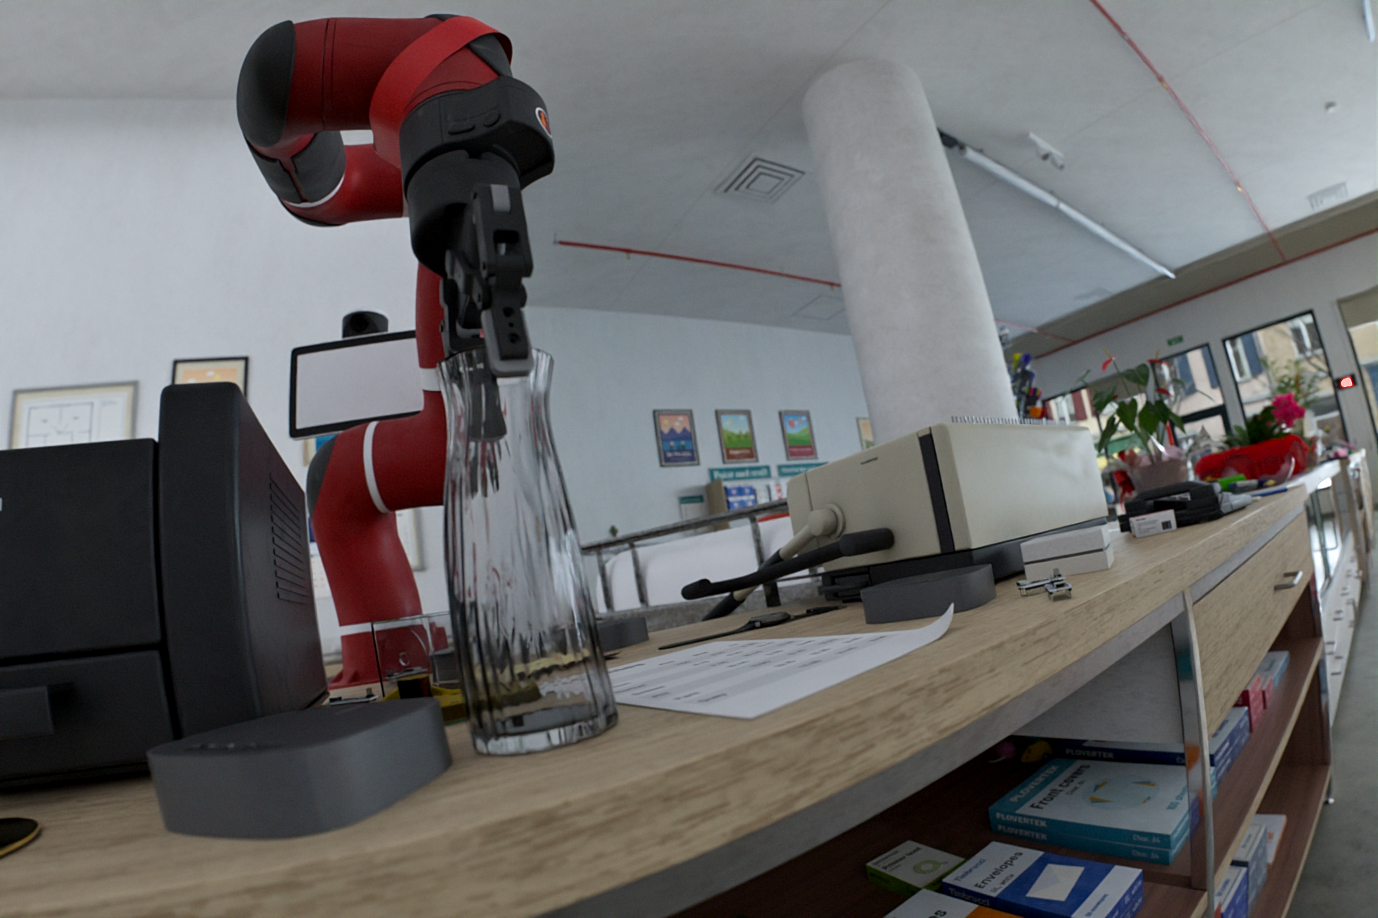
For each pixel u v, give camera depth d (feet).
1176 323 30.512
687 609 5.497
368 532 2.467
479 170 0.992
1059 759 3.288
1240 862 2.939
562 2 8.349
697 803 0.713
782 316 25.464
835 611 2.445
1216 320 28.684
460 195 0.956
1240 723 2.945
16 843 0.317
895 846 2.961
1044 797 2.841
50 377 5.161
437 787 0.680
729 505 21.929
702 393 23.474
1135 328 32.499
